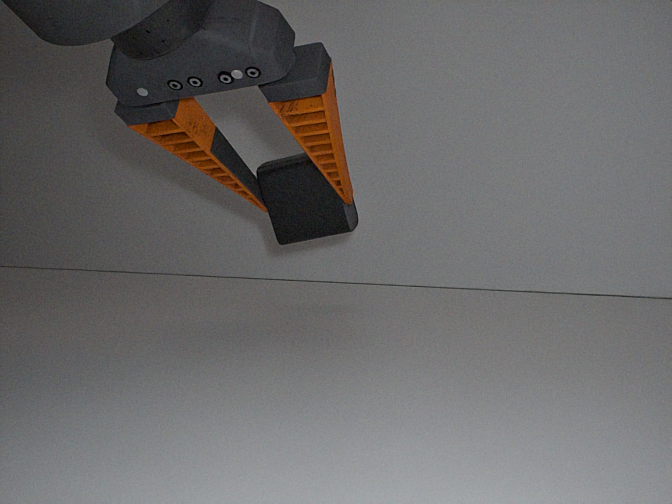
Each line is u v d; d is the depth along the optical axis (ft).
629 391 0.890
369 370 1.045
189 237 2.571
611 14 1.680
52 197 3.041
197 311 1.689
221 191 2.460
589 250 1.751
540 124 1.798
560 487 0.604
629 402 0.844
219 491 0.619
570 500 0.578
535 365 1.043
